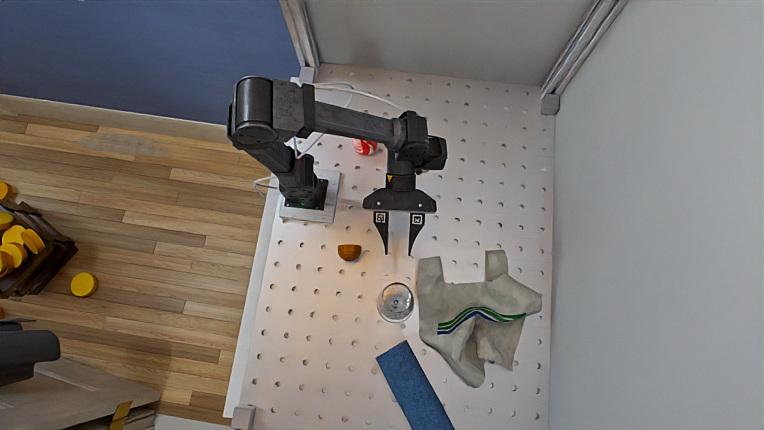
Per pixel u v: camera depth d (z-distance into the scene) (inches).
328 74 45.01
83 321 71.74
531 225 41.00
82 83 66.07
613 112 31.14
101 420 58.38
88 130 80.76
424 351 38.39
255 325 38.37
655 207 24.58
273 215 41.13
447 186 41.93
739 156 18.67
